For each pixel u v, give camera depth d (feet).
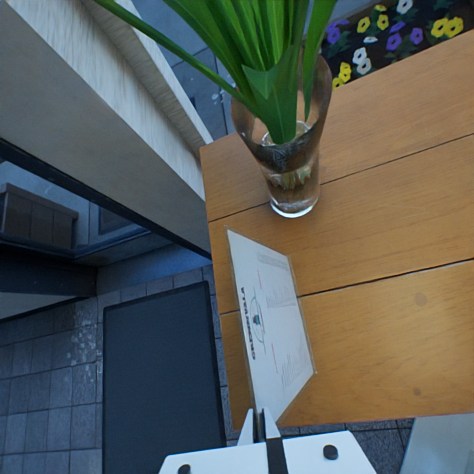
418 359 0.979
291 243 1.247
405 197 1.118
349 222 1.176
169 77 1.786
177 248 5.018
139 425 4.472
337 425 3.502
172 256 5.017
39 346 5.727
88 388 5.030
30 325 5.970
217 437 3.985
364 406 1.004
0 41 0.967
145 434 4.401
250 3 0.629
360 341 1.057
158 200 2.275
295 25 0.363
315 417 1.053
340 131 1.287
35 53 1.026
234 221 1.380
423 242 1.058
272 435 0.477
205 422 4.100
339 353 1.074
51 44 1.017
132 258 5.348
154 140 1.704
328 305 1.129
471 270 0.983
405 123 1.187
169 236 3.063
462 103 1.123
